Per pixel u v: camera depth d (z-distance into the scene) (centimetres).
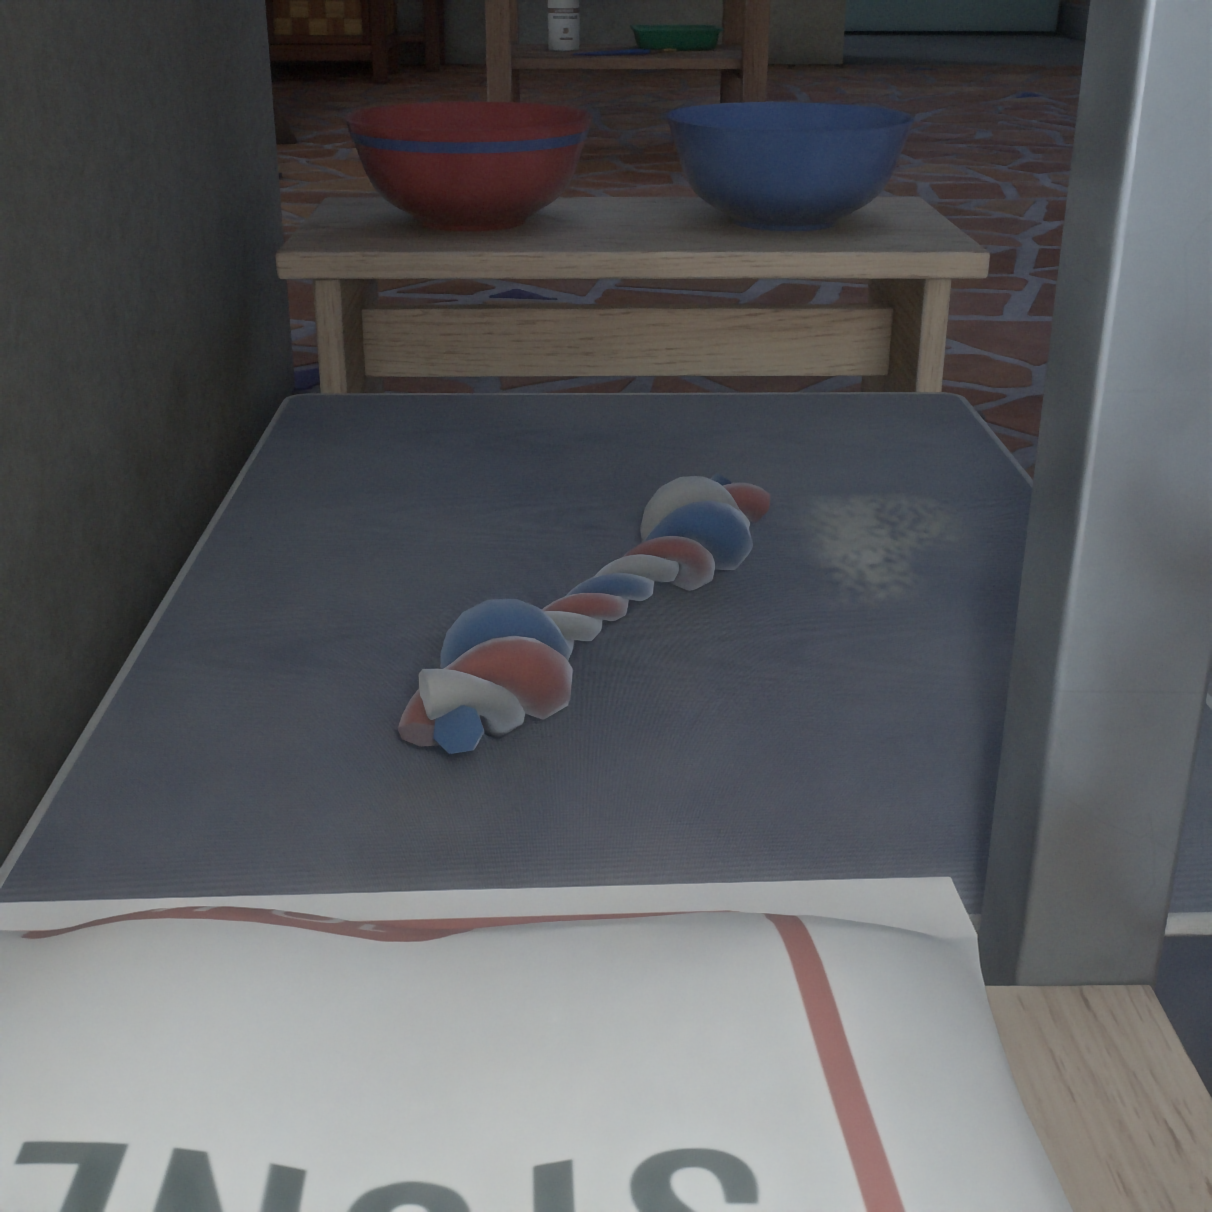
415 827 50.7
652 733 56.6
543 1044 19.9
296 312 154.1
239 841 49.9
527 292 162.7
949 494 80.3
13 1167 16.9
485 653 53.0
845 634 64.5
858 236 105.4
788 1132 18.3
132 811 51.5
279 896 29.4
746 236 105.3
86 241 74.3
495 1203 17.4
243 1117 18.2
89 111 74.9
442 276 100.7
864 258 100.7
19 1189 16.6
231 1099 18.4
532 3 416.6
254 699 59.0
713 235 105.6
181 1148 17.4
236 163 107.4
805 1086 19.3
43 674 68.0
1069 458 30.4
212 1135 17.7
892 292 112.9
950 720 57.6
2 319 63.4
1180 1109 30.8
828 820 51.1
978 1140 19.7
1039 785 32.6
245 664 61.7
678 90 359.0
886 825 50.9
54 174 69.8
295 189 224.5
